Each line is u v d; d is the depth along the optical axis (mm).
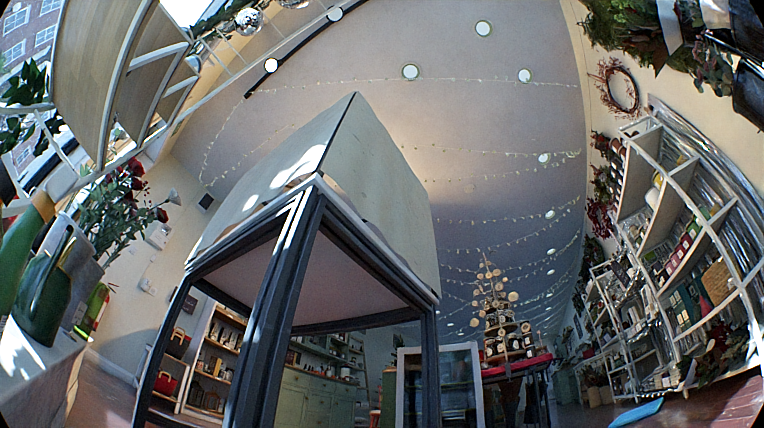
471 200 2526
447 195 2499
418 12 1321
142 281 1528
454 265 3391
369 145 768
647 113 794
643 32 251
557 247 3048
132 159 477
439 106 1841
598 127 1510
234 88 1729
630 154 866
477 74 1612
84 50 109
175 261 1941
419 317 801
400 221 745
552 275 3609
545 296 4201
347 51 1558
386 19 1374
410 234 796
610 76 1013
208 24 605
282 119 1969
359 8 1318
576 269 3468
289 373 2171
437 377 619
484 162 2183
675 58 332
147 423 530
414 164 2259
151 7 119
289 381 2117
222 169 2363
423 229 941
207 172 2393
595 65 1119
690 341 517
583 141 1857
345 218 521
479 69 1581
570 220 2644
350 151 606
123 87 302
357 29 1435
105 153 258
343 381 2744
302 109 1905
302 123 1999
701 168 448
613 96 1096
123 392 699
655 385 613
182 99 478
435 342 692
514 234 2877
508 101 1732
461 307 4425
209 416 1296
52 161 355
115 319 1128
